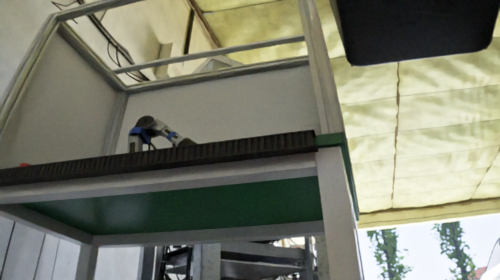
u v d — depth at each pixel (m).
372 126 6.417
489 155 7.503
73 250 1.697
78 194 0.887
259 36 4.501
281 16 4.200
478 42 0.458
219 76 1.807
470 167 7.994
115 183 0.852
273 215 1.173
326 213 0.693
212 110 1.706
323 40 0.954
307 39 0.970
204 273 1.330
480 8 0.406
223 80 1.805
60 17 1.433
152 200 1.047
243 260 1.699
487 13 0.412
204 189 0.975
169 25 3.386
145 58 2.820
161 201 1.054
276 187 0.968
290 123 1.560
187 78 1.817
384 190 9.100
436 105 5.839
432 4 0.404
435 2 0.402
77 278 1.299
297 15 4.180
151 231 1.335
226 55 4.889
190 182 0.821
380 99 5.811
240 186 0.959
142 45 2.806
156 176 0.836
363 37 0.455
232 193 1.002
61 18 1.448
